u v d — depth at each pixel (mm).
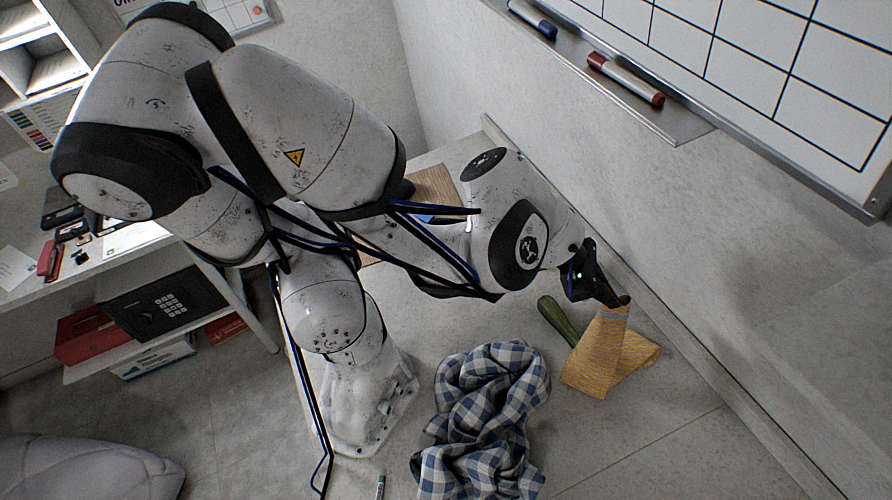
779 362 361
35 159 1712
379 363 866
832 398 333
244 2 1640
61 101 1629
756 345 377
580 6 765
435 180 1322
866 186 469
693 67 605
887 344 349
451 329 1025
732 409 827
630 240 946
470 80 1405
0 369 2206
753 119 555
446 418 867
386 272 1153
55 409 2162
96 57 1475
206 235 569
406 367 920
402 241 628
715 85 585
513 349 889
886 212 472
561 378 903
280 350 2156
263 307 2327
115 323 1901
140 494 1636
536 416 881
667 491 772
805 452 730
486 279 591
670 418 840
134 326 1855
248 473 1832
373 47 1919
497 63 1182
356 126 451
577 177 1042
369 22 1852
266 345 2088
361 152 453
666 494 769
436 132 2041
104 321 1918
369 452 882
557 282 1053
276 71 415
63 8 1389
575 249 664
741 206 647
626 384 889
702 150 670
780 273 632
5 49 1376
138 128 400
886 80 416
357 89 2005
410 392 951
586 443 837
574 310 1003
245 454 1881
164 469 1713
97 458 1647
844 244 532
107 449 1686
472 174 618
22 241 1639
